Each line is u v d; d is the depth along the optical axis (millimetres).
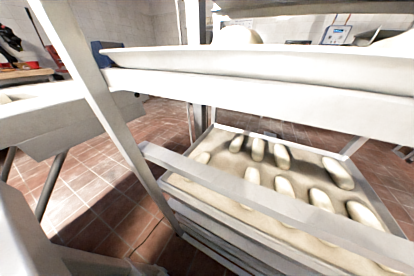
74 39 111
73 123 305
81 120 319
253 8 312
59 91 386
